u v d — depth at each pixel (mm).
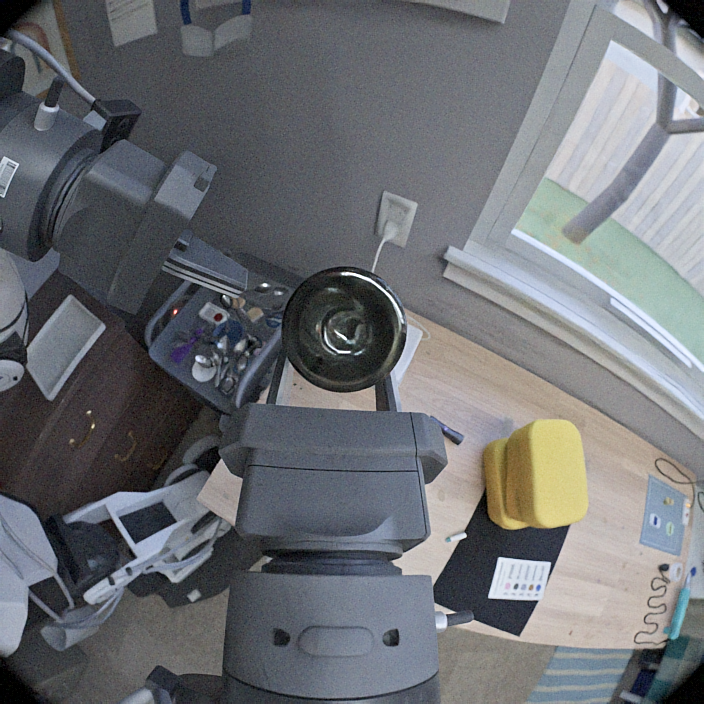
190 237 164
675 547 450
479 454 595
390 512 112
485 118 326
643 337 480
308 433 133
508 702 686
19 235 82
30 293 614
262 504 109
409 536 105
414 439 136
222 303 806
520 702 675
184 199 123
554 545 494
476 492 555
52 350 542
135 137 642
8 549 149
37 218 88
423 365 686
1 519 164
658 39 637
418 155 429
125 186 106
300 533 98
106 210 109
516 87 265
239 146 561
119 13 267
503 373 695
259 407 141
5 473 379
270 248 836
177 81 441
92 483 665
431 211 509
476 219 475
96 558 335
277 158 555
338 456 129
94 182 95
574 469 399
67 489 563
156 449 962
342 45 309
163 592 774
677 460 602
